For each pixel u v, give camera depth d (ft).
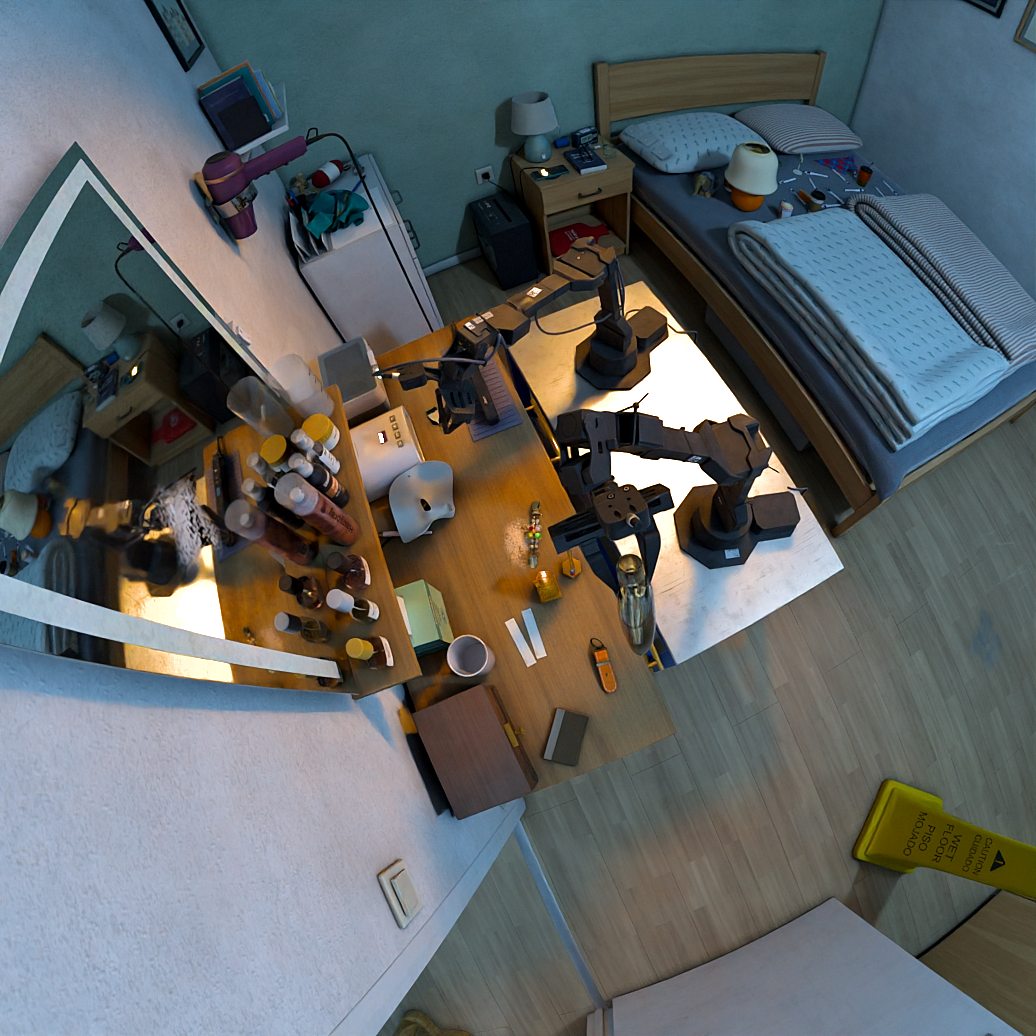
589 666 3.021
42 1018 0.302
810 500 5.672
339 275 4.928
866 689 4.770
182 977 0.639
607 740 2.843
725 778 4.718
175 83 2.294
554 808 4.867
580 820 4.782
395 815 2.149
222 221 2.833
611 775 4.921
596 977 4.032
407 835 2.147
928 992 1.791
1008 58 3.032
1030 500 5.084
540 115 5.194
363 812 1.889
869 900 3.810
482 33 4.404
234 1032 0.638
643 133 5.788
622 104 5.831
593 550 1.883
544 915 4.411
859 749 4.540
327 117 4.779
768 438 6.040
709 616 3.417
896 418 3.883
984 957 2.488
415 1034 3.668
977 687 4.443
